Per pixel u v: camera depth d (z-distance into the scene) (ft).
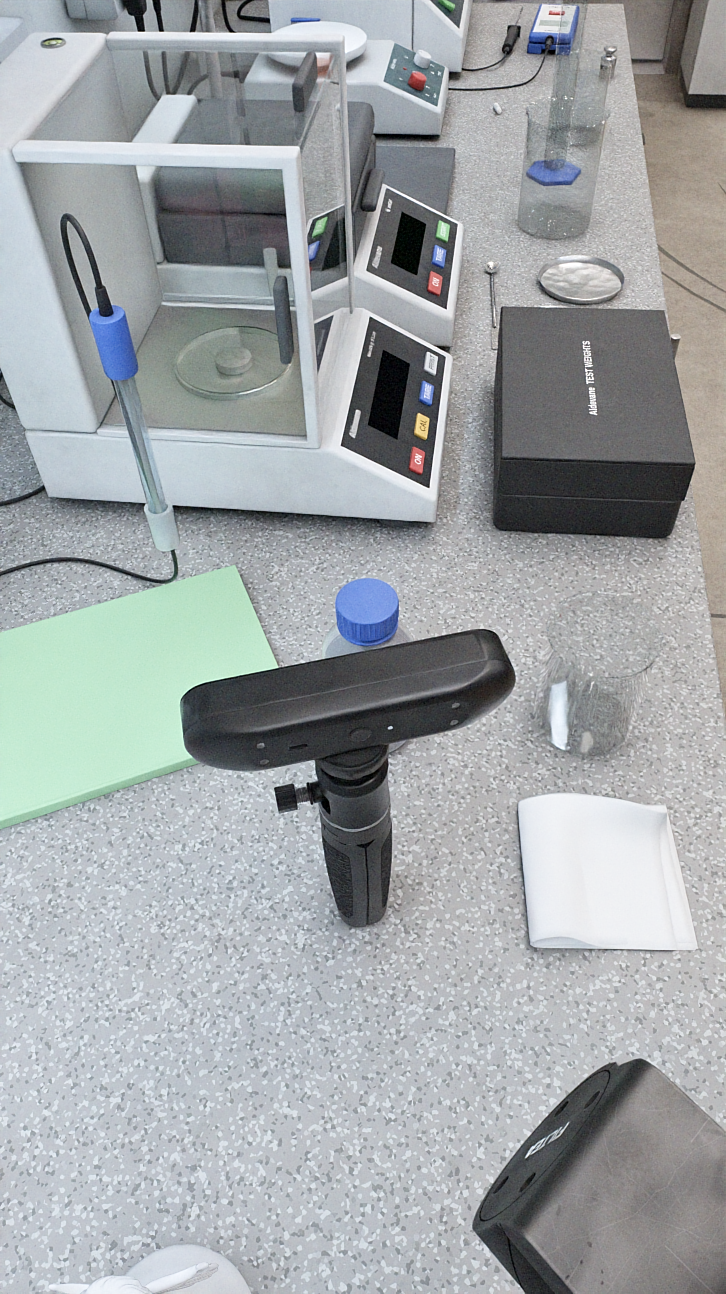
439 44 4.569
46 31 3.517
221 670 2.280
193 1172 1.616
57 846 2.026
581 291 3.390
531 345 2.713
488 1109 1.666
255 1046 1.747
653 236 3.633
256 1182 1.604
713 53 11.027
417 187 3.845
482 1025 1.758
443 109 4.299
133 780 2.104
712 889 1.917
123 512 2.707
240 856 1.997
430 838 2.010
